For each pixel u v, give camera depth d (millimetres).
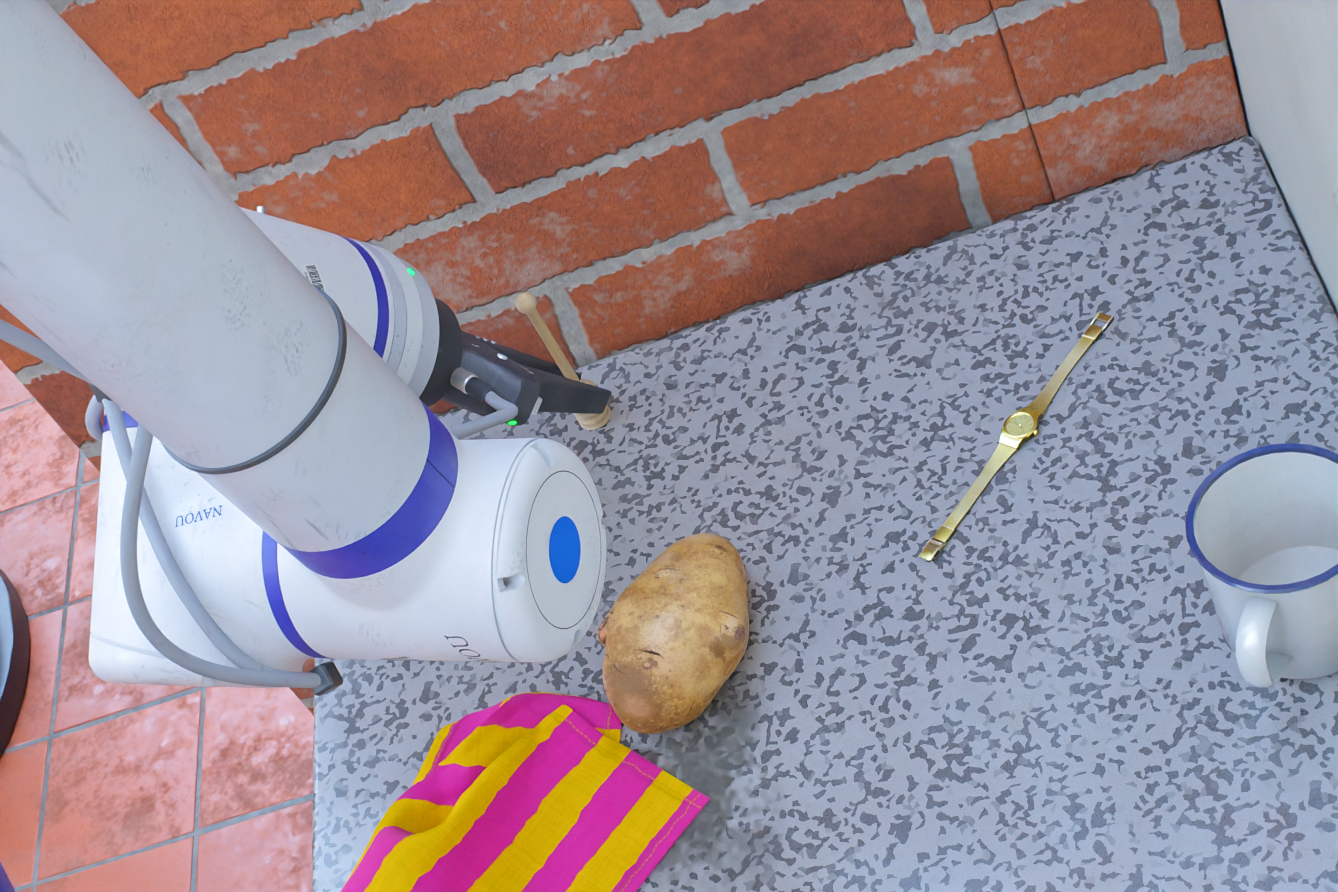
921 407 1233
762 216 1311
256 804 2372
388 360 1097
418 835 1115
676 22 1203
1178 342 1196
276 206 1266
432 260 1308
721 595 1134
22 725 2580
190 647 996
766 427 1266
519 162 1262
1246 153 1268
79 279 751
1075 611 1108
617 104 1239
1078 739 1060
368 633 969
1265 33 1093
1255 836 995
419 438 908
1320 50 934
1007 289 1267
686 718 1126
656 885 1093
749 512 1229
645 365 1335
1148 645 1080
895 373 1256
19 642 2635
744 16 1205
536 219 1294
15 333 843
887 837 1063
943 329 1265
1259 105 1221
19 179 713
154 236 760
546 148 1257
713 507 1241
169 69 1189
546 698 1175
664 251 1323
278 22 1175
